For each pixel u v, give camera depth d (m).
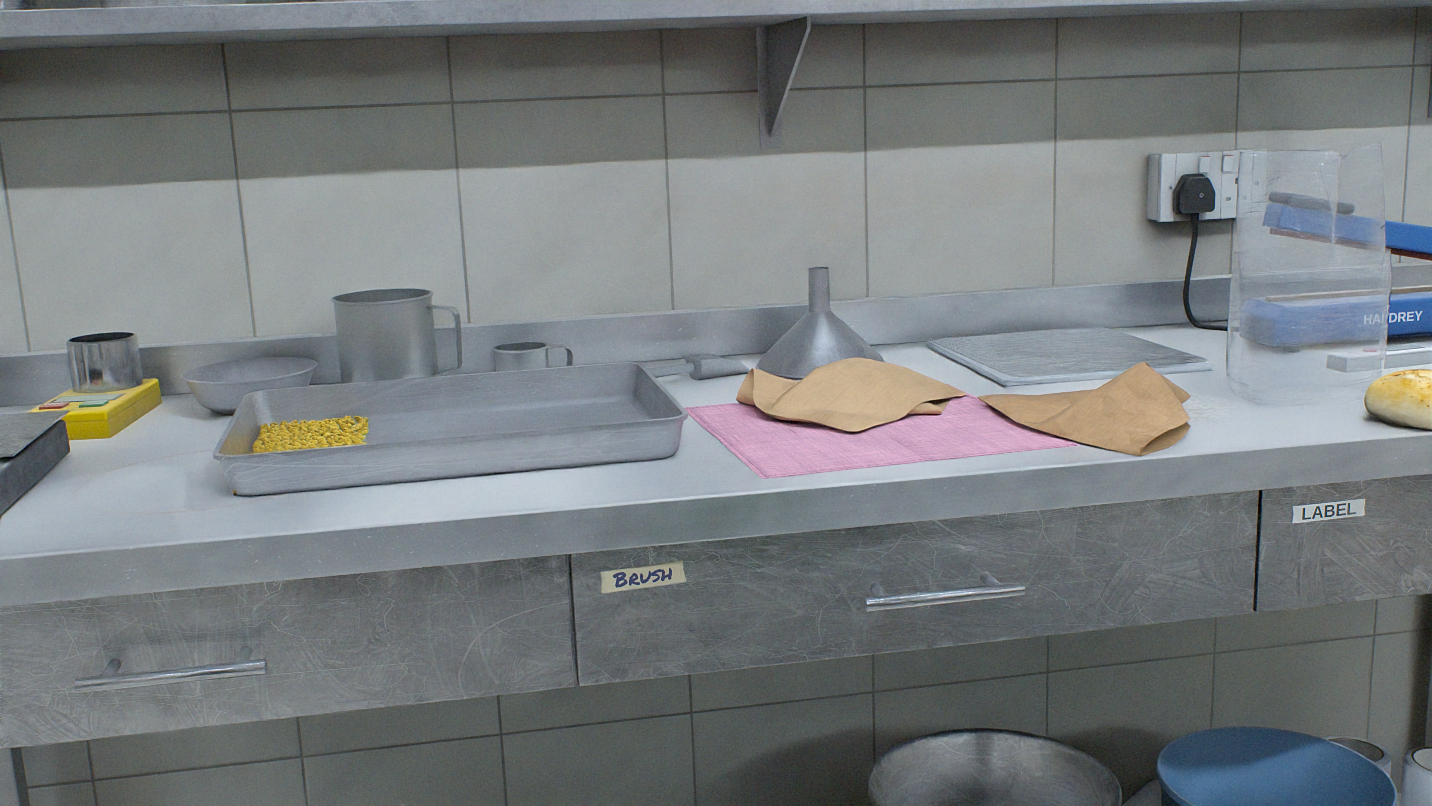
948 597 1.181
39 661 1.099
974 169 1.768
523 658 1.170
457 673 1.163
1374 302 1.625
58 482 1.256
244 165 1.611
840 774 1.913
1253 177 1.798
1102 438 1.234
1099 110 1.782
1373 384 1.286
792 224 1.741
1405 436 1.243
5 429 1.272
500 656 1.167
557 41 1.645
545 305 1.707
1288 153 1.841
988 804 1.717
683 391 1.541
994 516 1.221
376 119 1.626
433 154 1.646
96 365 1.498
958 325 1.784
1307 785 1.727
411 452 1.197
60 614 1.094
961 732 1.707
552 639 1.172
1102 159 1.796
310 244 1.642
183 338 1.638
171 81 1.578
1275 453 1.223
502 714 1.807
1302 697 2.021
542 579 1.159
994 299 1.785
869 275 1.772
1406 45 1.839
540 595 1.162
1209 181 1.759
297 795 1.780
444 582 1.145
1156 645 1.960
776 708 1.875
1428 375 1.294
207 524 1.109
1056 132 1.777
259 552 1.081
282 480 1.181
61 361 1.598
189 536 1.079
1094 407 1.271
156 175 1.596
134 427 1.467
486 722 1.805
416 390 1.462
